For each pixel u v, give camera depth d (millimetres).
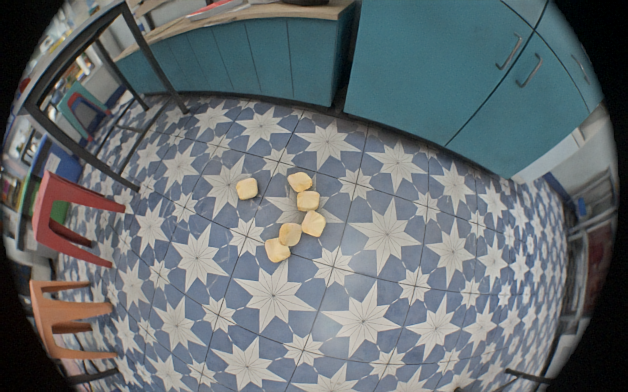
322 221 532
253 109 777
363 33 346
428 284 481
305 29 405
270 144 693
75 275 397
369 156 669
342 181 629
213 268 513
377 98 534
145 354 334
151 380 272
